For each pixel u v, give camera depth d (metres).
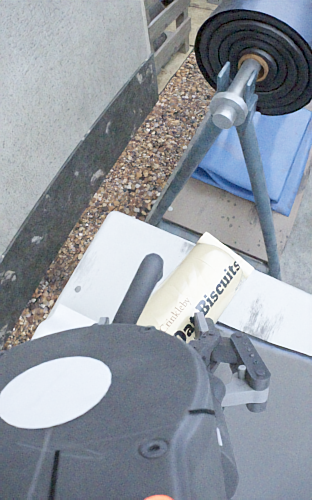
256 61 0.451
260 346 0.383
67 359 0.072
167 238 0.449
